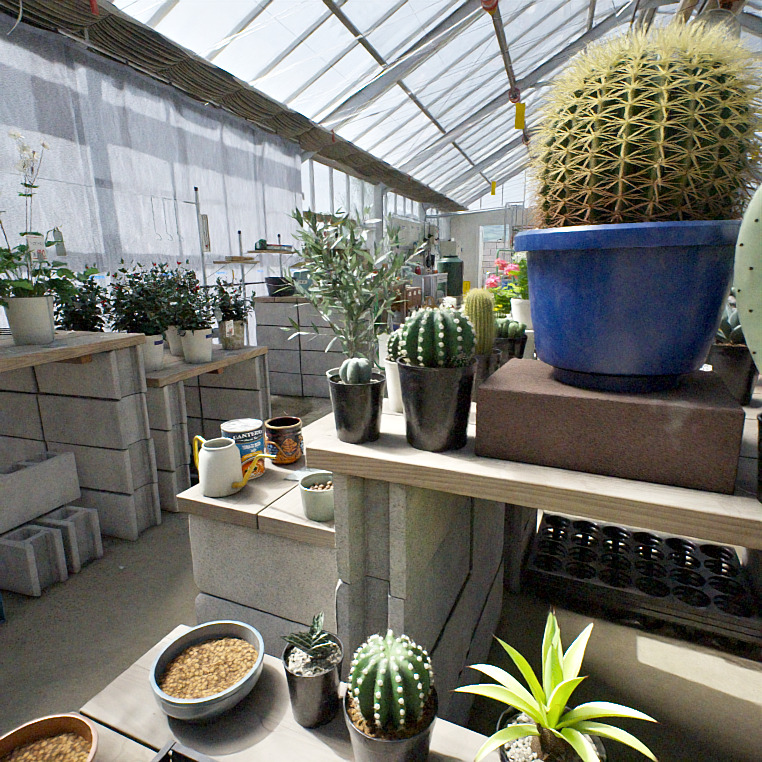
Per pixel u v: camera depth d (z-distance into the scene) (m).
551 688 0.572
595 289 0.614
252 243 4.499
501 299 3.372
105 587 1.755
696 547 1.743
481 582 1.285
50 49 2.695
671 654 1.429
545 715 0.576
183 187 3.655
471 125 7.936
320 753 0.705
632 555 1.694
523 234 0.672
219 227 4.068
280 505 0.995
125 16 2.863
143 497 2.097
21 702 1.314
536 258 0.678
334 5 4.051
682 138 0.557
